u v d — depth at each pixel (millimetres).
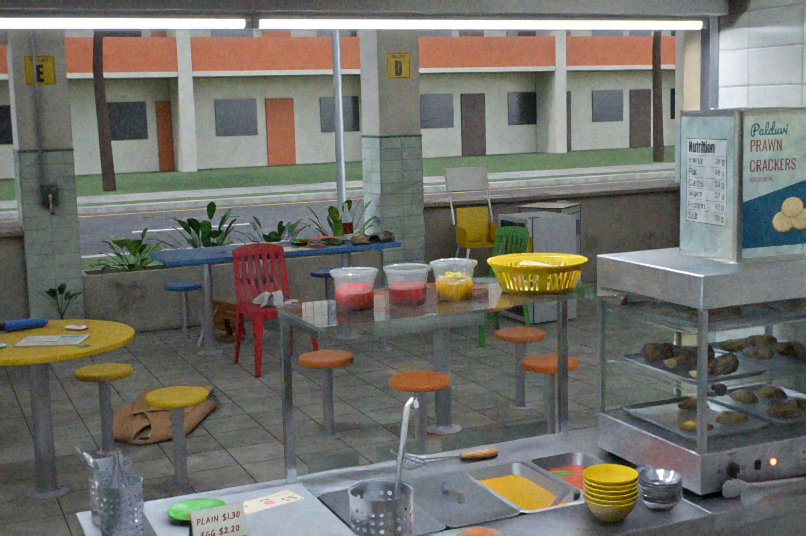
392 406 6624
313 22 2595
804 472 2540
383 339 8136
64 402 6933
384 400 6764
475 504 2436
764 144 2465
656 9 2907
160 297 9097
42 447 5218
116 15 2413
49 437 5231
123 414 6467
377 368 7594
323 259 9635
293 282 9548
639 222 11031
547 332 8616
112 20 2413
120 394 7091
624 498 2289
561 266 2564
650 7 2898
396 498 2072
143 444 5997
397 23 2681
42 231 8643
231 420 6424
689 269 2444
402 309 5638
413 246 9950
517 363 6480
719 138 2503
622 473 2371
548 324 8923
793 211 2515
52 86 8555
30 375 5177
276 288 7913
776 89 2911
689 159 2617
